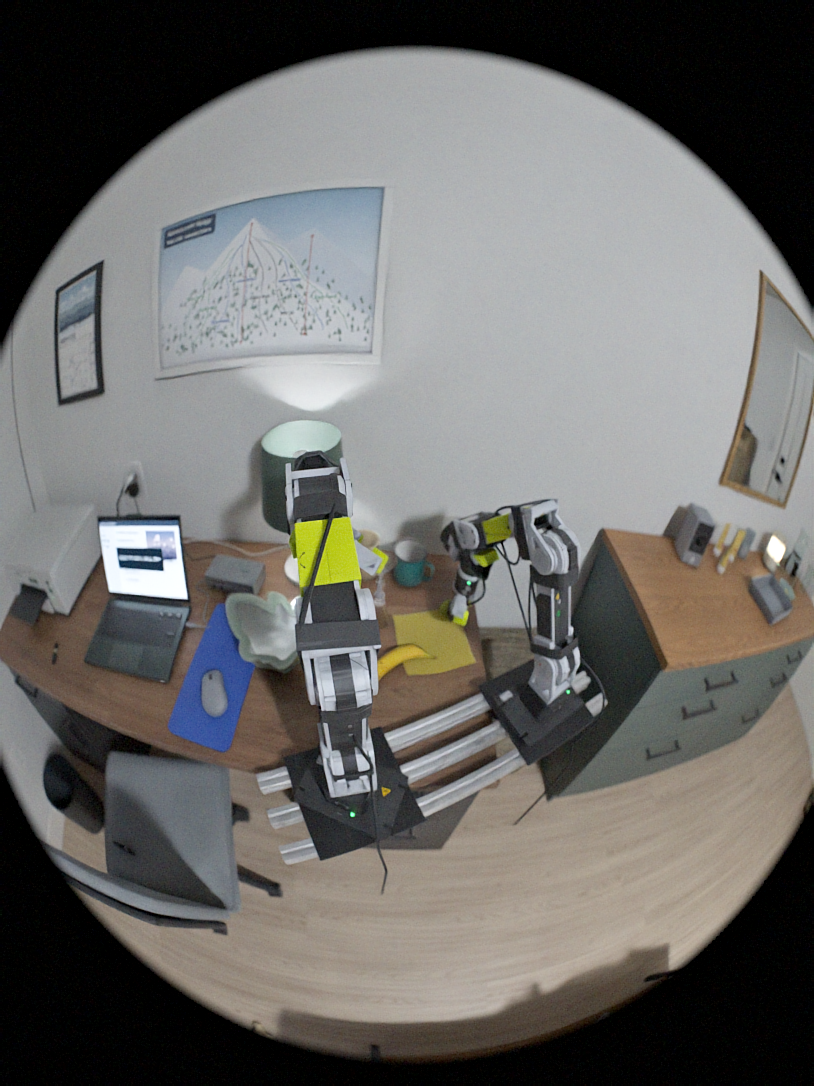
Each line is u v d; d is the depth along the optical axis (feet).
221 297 2.459
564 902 3.345
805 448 3.081
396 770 2.257
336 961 2.691
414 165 1.970
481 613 4.561
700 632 2.842
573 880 3.574
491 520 2.513
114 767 2.585
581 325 2.734
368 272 2.484
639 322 2.648
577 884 3.521
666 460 3.432
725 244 1.875
